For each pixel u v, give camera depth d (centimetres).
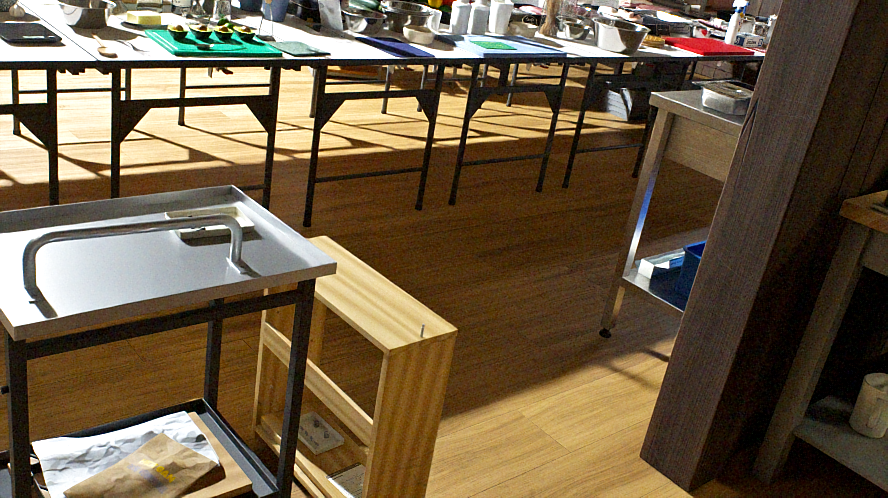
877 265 215.2
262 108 322.8
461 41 381.4
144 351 256.6
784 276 217.2
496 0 428.3
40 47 267.2
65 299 137.3
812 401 283.3
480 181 446.8
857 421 241.7
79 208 166.1
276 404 227.5
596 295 343.7
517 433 249.6
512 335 302.5
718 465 242.3
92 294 140.0
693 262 289.0
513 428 251.6
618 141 564.4
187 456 181.1
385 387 177.0
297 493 211.8
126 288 143.5
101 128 426.2
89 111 446.5
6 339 128.6
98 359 249.1
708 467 238.1
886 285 282.7
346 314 182.7
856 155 224.7
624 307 337.9
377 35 372.9
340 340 280.5
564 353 296.8
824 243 235.3
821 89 192.4
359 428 186.3
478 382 271.1
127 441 181.8
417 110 550.5
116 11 325.4
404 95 363.1
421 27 378.4
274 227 175.5
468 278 338.7
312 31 357.9
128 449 180.3
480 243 372.4
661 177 506.2
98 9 294.9
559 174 479.4
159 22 319.7
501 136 529.9
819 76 192.3
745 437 258.4
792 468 256.3
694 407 231.0
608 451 248.9
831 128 199.4
